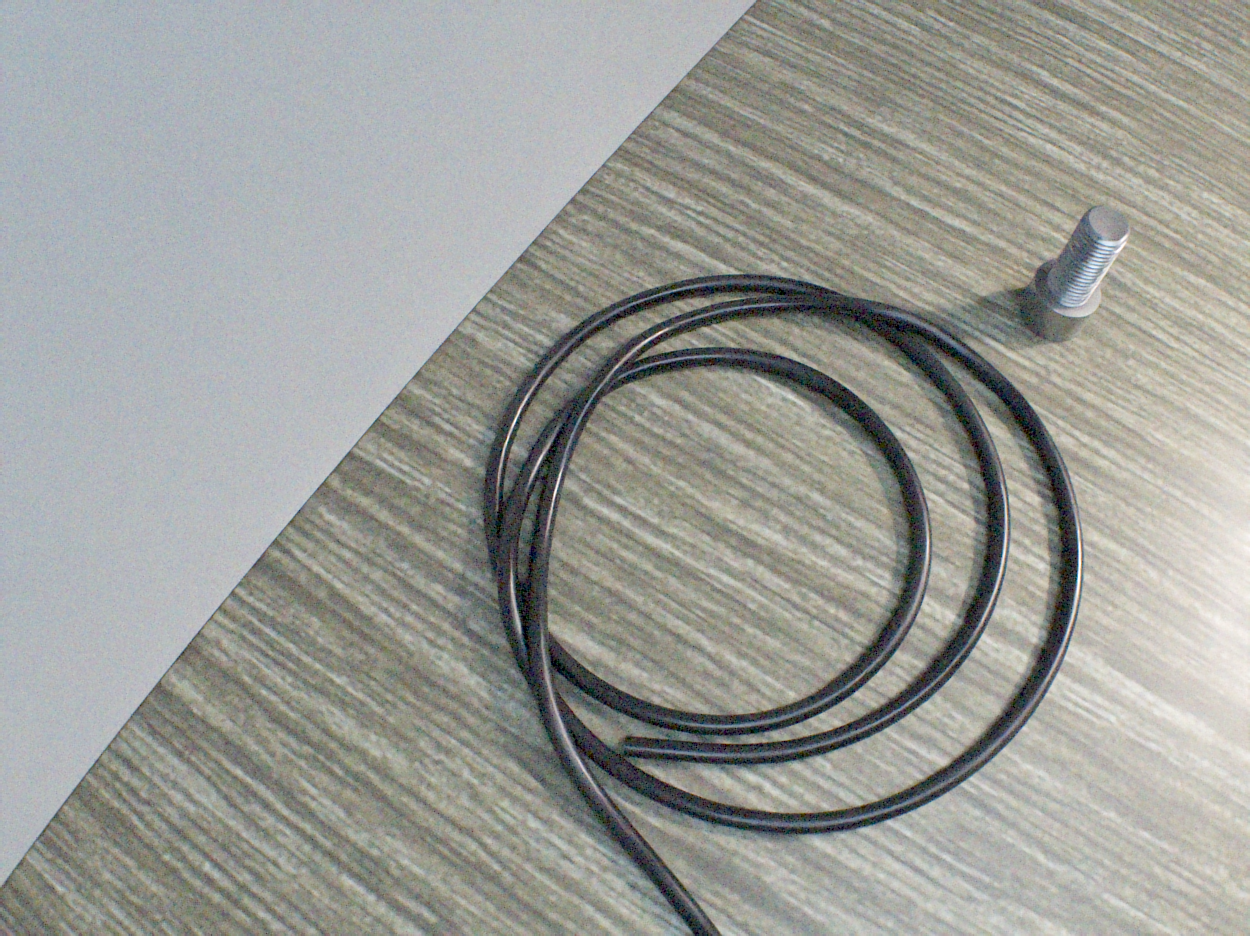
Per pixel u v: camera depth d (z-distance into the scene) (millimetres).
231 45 238
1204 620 379
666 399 417
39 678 299
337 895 337
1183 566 389
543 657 357
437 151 345
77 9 192
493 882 340
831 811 345
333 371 364
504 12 332
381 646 374
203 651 372
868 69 497
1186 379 425
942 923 334
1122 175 472
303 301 325
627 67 434
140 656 347
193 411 305
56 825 343
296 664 371
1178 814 348
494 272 433
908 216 458
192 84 234
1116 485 403
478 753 358
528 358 425
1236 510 399
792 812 350
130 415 279
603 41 402
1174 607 381
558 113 404
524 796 352
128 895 333
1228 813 347
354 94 290
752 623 379
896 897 338
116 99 216
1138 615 380
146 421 287
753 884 340
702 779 355
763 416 415
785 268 445
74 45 197
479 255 413
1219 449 410
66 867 336
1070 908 335
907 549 391
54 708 314
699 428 412
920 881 340
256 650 372
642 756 353
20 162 201
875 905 337
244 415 330
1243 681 369
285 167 282
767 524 395
